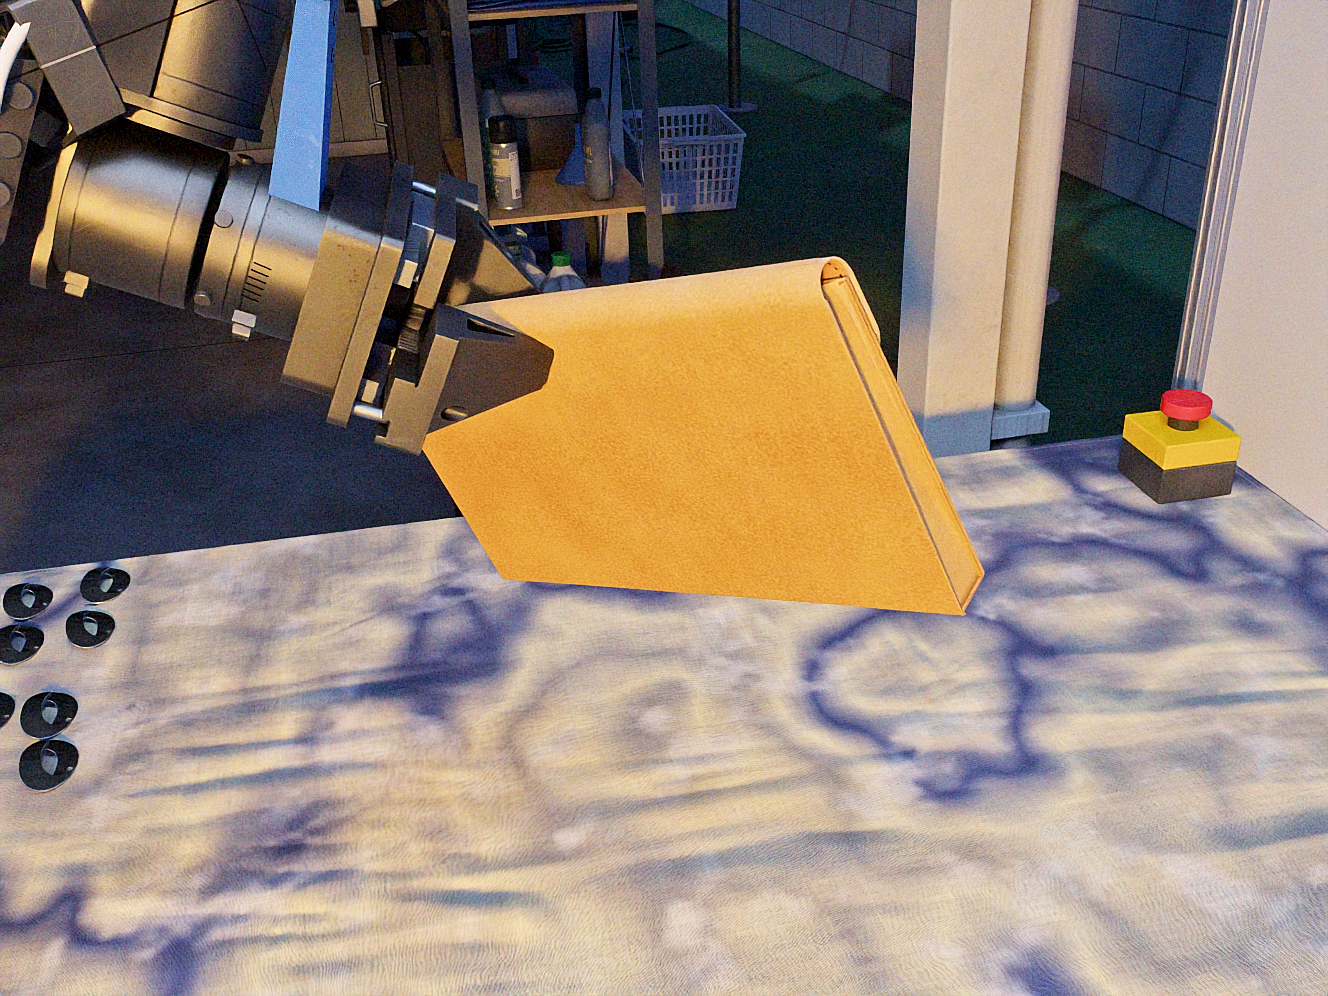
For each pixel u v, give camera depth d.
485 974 0.654
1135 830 0.730
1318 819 0.733
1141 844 0.720
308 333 0.431
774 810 0.755
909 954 0.656
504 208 2.708
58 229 0.417
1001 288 1.466
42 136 0.408
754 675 0.875
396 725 0.839
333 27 0.422
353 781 0.791
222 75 0.416
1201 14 4.004
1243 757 0.783
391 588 0.993
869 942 0.664
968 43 1.328
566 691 0.866
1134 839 0.724
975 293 1.461
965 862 0.712
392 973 0.656
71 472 2.850
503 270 0.499
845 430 0.406
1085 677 0.860
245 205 0.429
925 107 1.400
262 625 0.952
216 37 0.410
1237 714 0.820
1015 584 0.967
